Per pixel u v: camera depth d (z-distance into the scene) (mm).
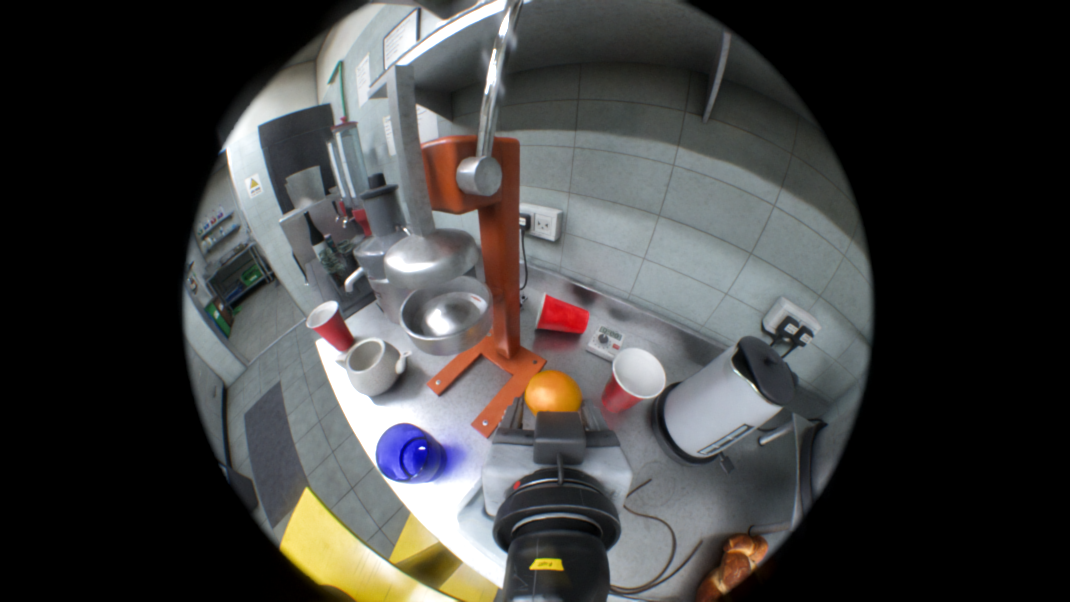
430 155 136
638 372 342
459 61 213
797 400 250
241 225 1593
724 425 191
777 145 127
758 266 250
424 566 311
